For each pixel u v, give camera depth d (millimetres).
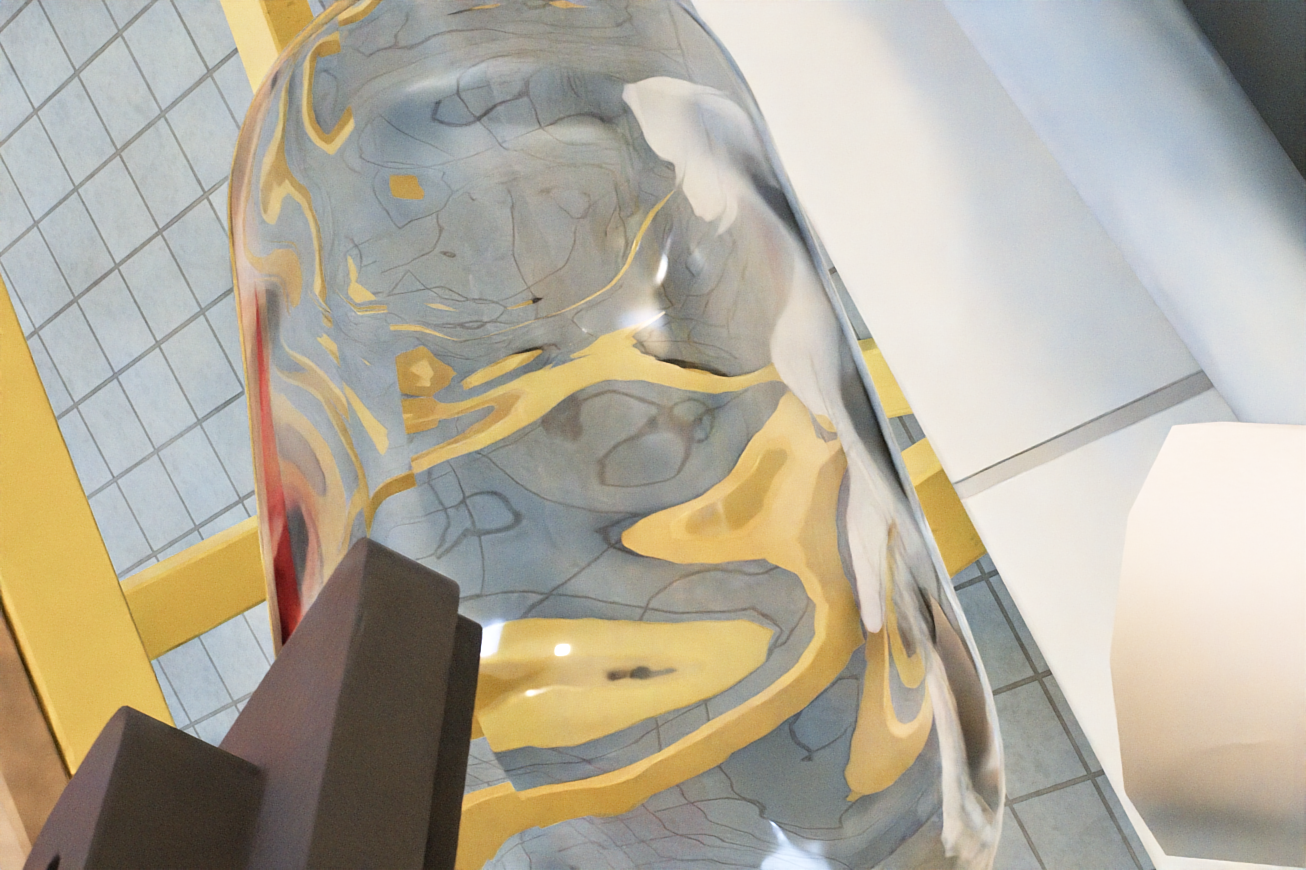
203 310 1453
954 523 727
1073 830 1180
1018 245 335
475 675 120
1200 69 285
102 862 107
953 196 339
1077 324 333
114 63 1430
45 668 507
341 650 115
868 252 351
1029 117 293
